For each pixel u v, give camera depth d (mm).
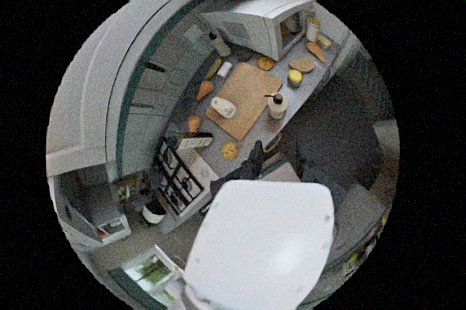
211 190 117
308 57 247
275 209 60
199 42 375
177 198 753
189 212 743
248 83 411
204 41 384
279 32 171
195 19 227
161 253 1052
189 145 421
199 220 1891
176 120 659
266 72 383
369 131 466
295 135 1105
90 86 63
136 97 395
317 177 75
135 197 918
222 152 531
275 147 1238
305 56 270
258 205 68
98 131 141
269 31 176
